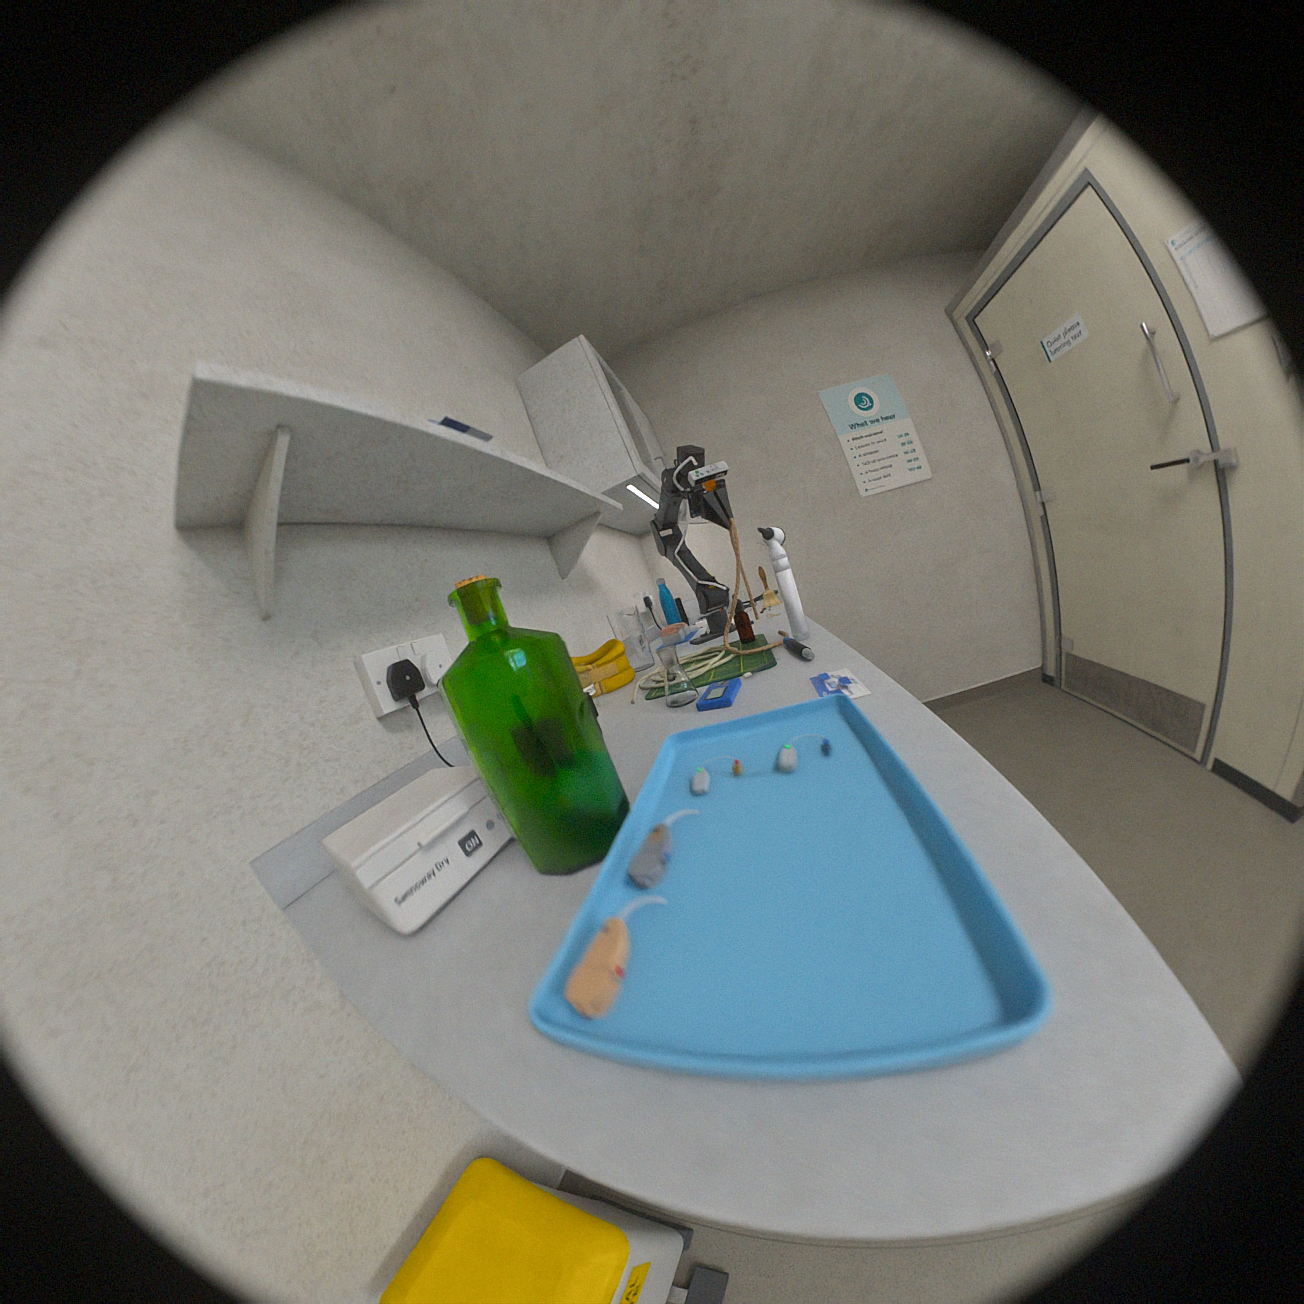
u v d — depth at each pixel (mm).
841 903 105
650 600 1467
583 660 799
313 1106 119
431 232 465
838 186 424
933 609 1337
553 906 166
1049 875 62
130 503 117
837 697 258
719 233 715
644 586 1625
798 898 117
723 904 131
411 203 343
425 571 516
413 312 513
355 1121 139
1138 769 444
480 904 181
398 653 410
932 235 528
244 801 215
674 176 453
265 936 183
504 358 896
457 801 214
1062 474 667
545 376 898
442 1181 148
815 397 1229
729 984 92
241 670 240
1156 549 351
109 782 97
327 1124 115
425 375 553
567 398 904
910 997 59
